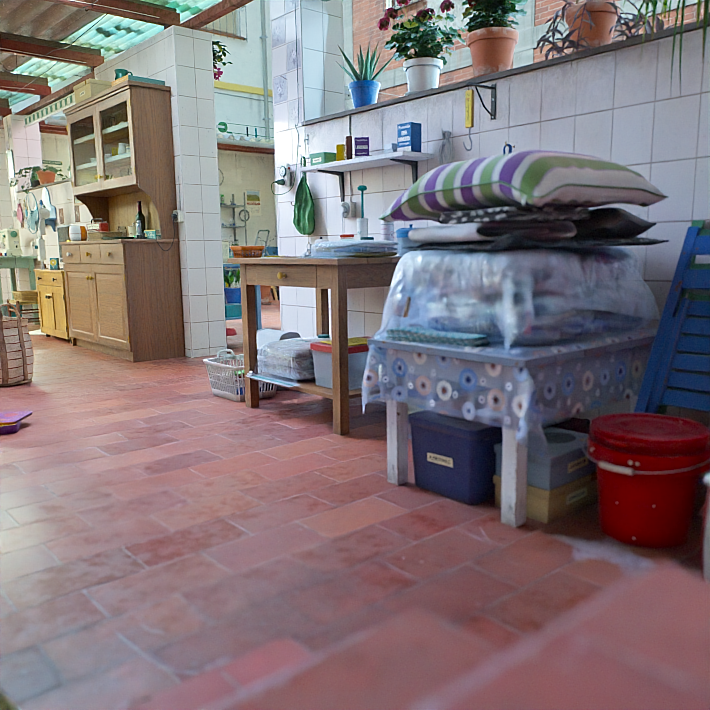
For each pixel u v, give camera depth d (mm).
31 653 1415
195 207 5127
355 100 3655
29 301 7191
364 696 719
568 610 1545
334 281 2908
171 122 5039
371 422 3226
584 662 482
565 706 436
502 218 1917
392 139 3366
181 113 4976
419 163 3250
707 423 2381
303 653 1096
